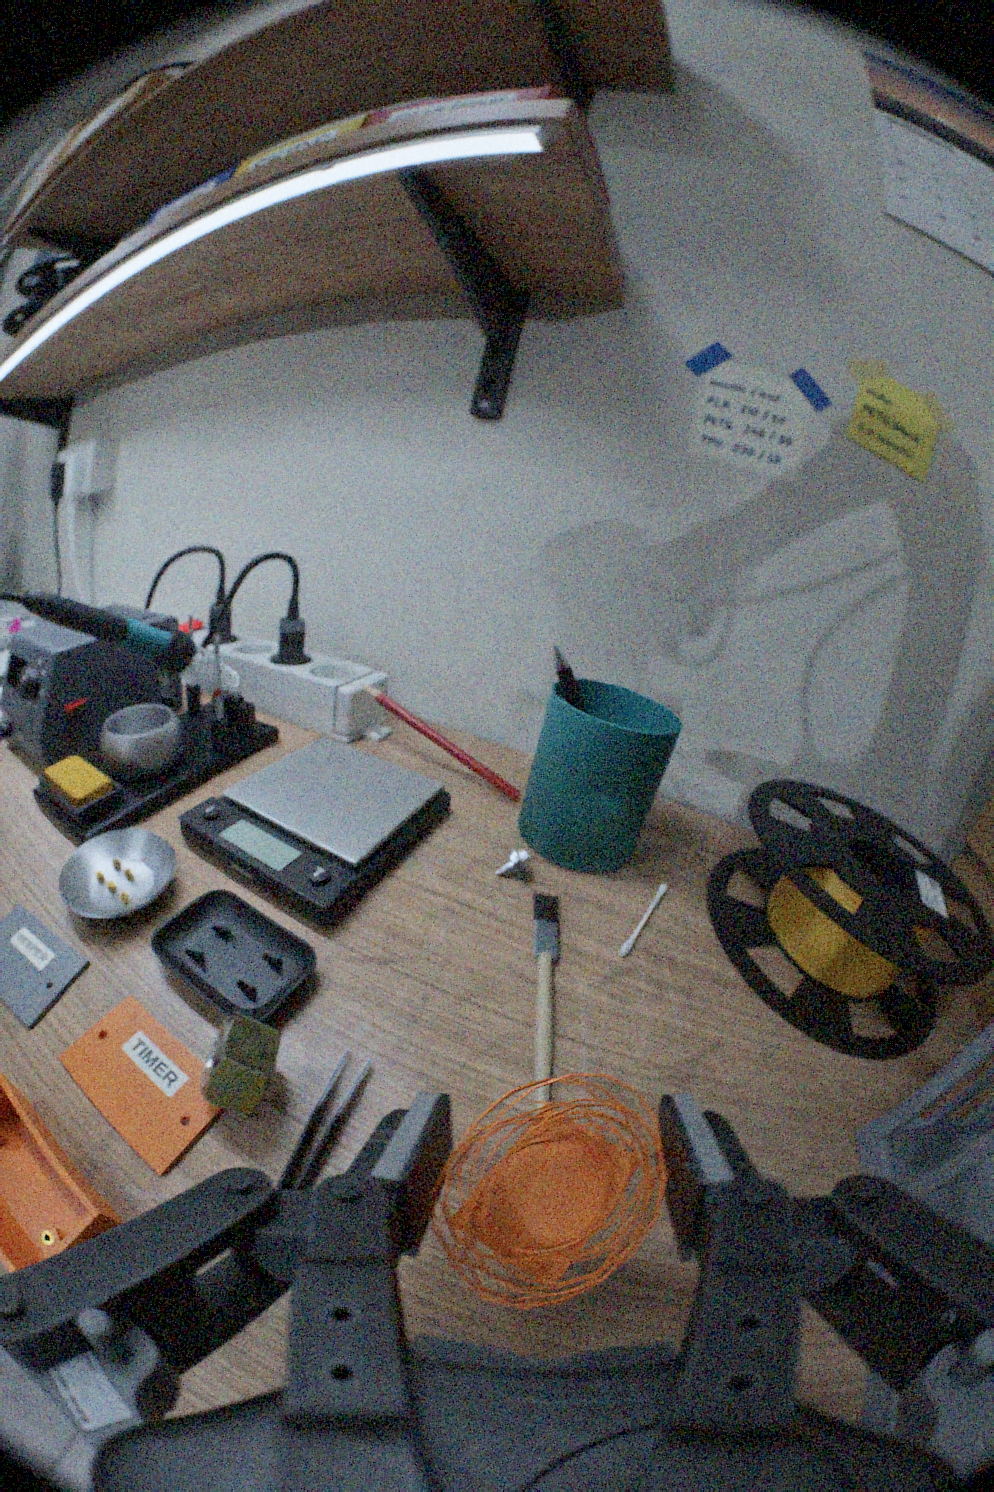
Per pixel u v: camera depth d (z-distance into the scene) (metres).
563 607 0.375
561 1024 0.192
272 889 0.209
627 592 0.355
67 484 0.394
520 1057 0.174
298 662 0.370
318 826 0.241
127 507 0.459
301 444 0.369
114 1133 0.098
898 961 0.164
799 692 0.342
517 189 0.119
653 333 0.252
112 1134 0.097
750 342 0.232
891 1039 0.195
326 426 0.355
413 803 0.278
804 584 0.306
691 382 0.264
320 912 0.201
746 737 0.372
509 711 0.429
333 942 0.204
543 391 0.299
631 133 0.134
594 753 0.251
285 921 0.206
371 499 0.378
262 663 0.360
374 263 0.210
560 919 0.250
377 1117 0.140
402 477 0.362
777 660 0.338
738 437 0.273
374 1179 0.065
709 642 0.351
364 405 0.338
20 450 0.478
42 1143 0.070
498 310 0.244
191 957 0.170
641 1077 0.174
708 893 0.289
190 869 0.215
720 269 0.204
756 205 0.154
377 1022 0.174
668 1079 0.174
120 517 0.469
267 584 0.447
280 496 0.399
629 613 0.361
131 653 0.279
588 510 0.335
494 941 0.227
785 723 0.356
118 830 0.201
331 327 0.304
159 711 0.272
